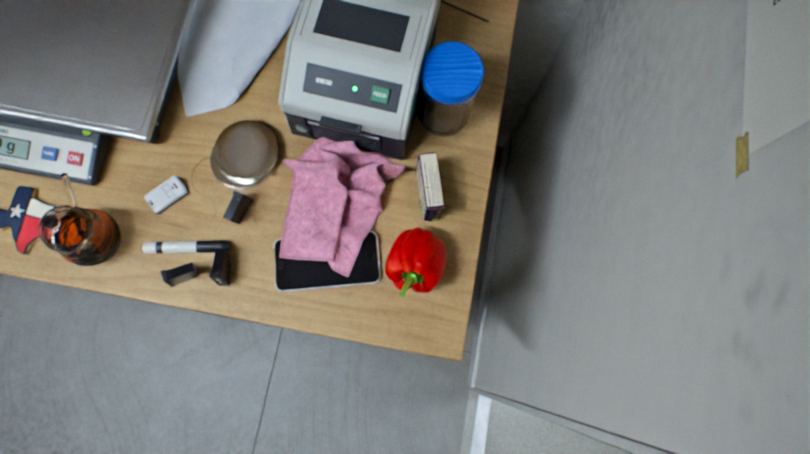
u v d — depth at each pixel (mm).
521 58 1356
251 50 908
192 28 921
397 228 860
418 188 870
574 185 944
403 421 1645
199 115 897
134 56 856
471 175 883
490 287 1642
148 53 858
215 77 913
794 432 344
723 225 466
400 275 797
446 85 759
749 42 477
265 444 1621
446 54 771
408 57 747
